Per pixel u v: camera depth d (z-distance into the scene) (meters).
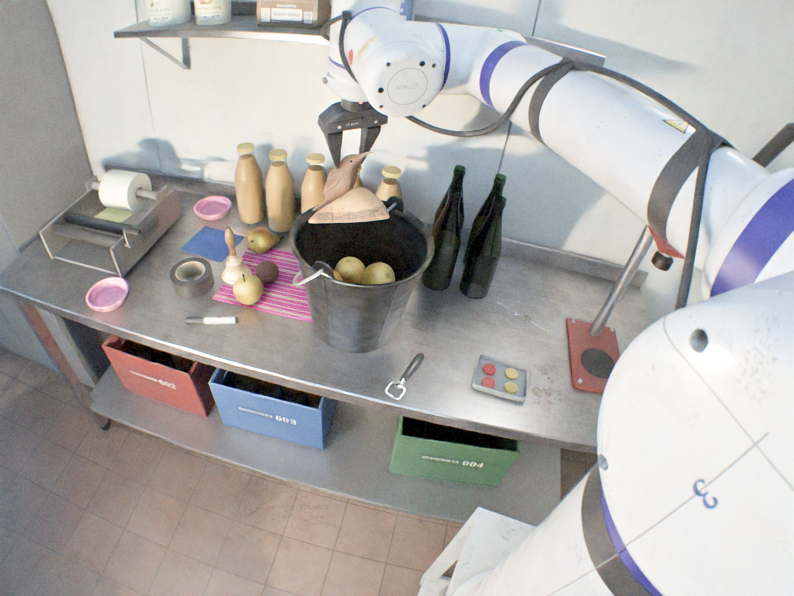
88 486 1.491
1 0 0.949
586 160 0.381
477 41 0.521
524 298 1.248
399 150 1.244
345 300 0.875
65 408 1.721
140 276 1.148
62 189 1.373
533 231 1.329
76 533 1.344
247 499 1.586
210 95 1.227
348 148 1.271
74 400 1.760
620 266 1.319
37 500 1.396
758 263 0.224
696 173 0.278
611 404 0.168
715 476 0.119
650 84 0.953
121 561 1.312
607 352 1.106
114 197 1.183
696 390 0.126
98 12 1.073
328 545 1.498
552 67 0.407
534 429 0.935
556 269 1.365
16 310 1.524
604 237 1.284
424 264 0.897
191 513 1.505
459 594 0.483
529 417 0.957
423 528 1.583
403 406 0.952
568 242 1.326
